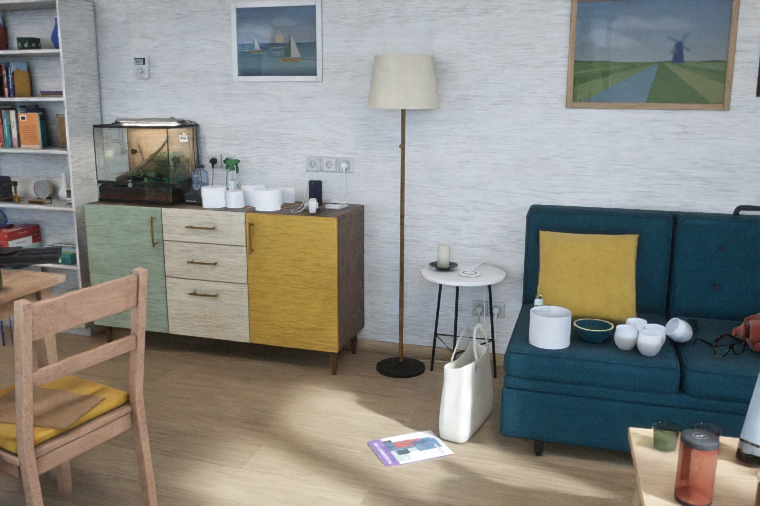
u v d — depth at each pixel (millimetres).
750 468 1820
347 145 3632
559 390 2624
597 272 2973
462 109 3426
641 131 3211
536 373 2632
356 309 3653
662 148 3199
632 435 2002
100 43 3932
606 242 3027
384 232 3667
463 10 3332
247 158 3810
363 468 2636
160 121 3715
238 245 3471
